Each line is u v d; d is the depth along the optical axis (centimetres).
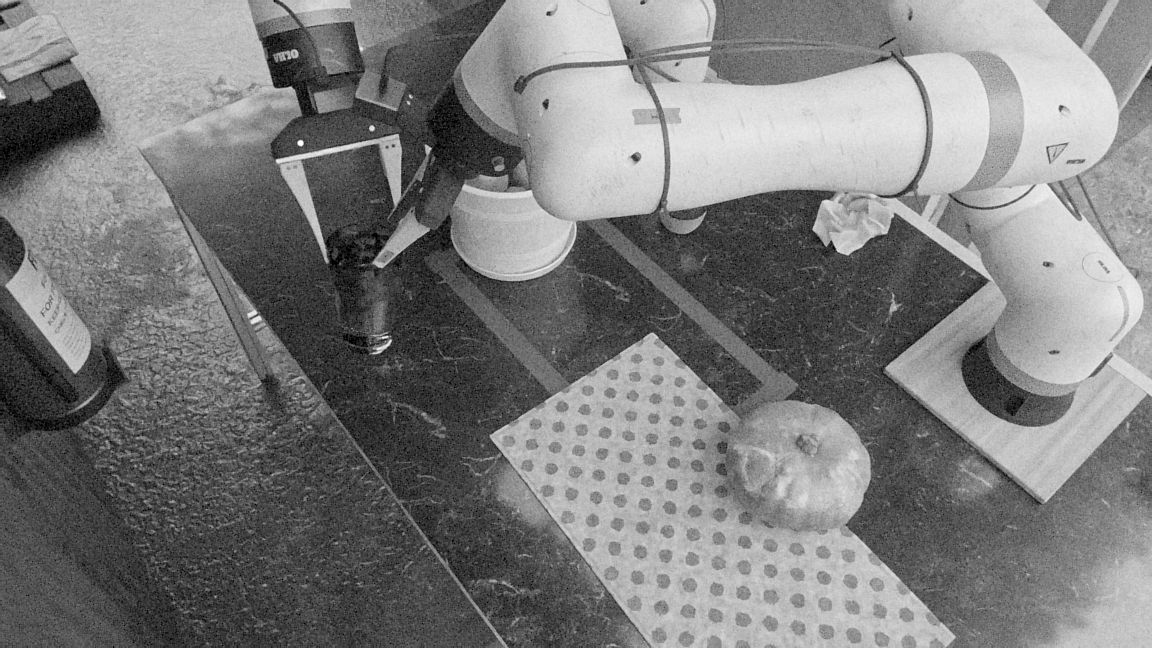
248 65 282.6
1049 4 145.3
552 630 101.2
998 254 112.9
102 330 215.1
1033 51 74.5
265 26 88.5
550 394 121.4
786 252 139.7
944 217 185.7
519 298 131.8
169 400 203.3
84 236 234.1
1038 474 114.9
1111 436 120.3
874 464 116.3
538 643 100.2
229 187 144.4
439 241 138.5
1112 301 101.8
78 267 227.4
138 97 270.8
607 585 104.3
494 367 123.9
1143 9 225.6
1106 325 102.6
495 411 119.4
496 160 79.2
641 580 104.9
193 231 164.7
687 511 110.7
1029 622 103.7
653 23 139.0
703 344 127.7
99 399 128.9
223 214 140.5
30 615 91.8
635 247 139.2
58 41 260.7
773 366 125.7
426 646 170.8
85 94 259.5
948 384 123.4
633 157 64.7
